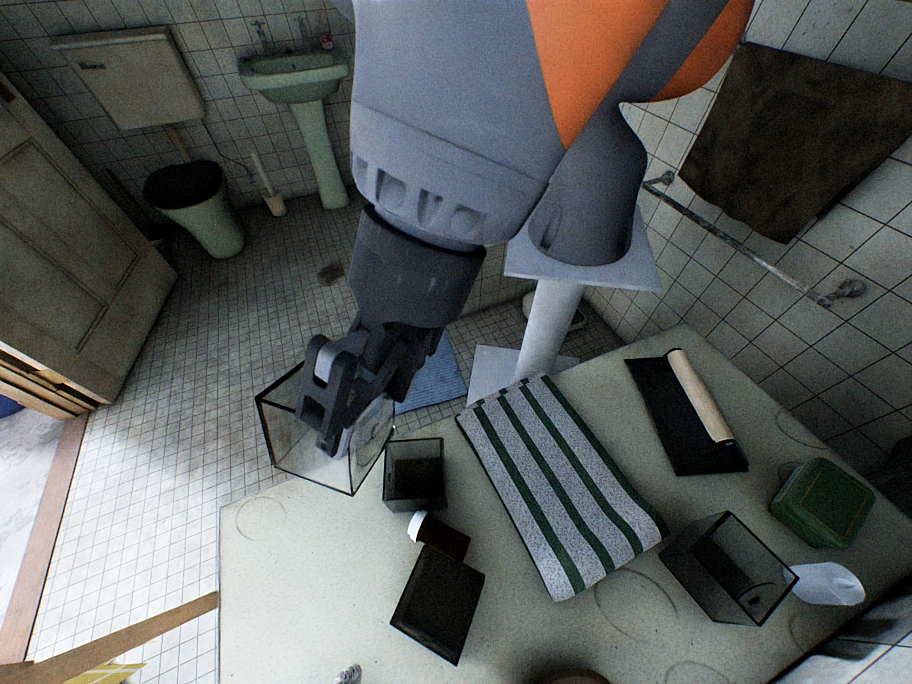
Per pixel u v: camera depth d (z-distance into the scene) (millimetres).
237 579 427
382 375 208
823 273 871
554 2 102
